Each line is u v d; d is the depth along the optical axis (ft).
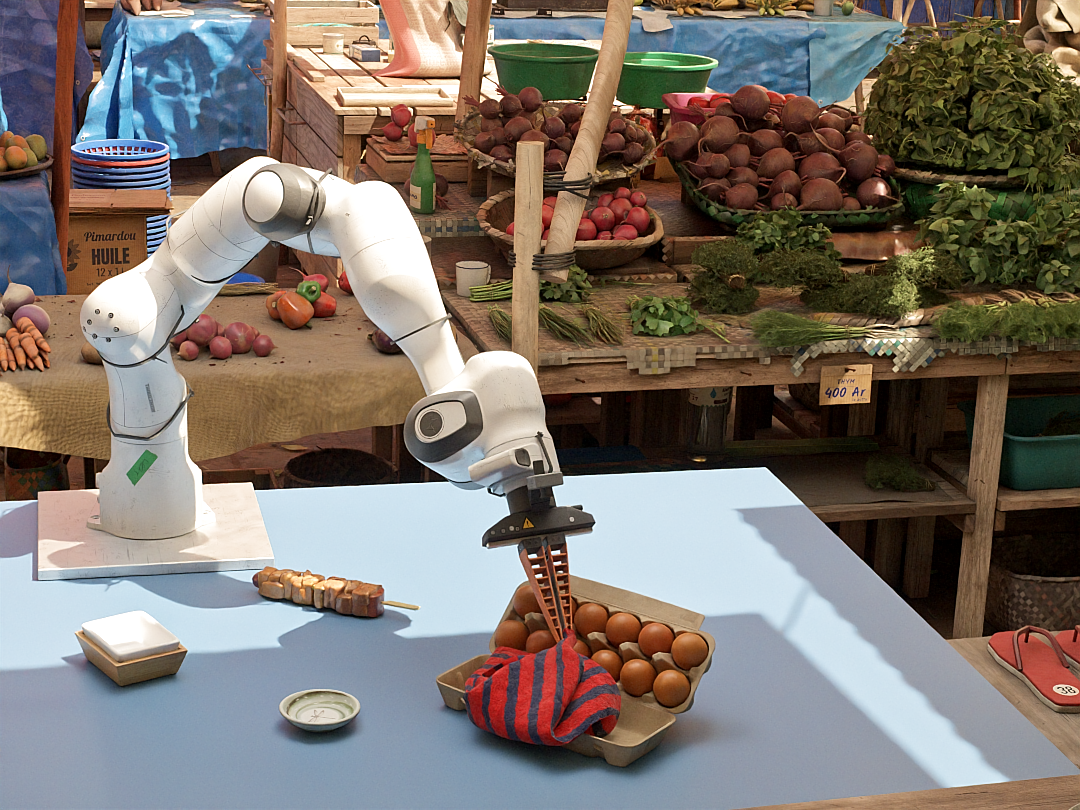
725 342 13.220
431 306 8.705
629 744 7.902
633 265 14.746
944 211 14.919
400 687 8.344
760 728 8.087
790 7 33.459
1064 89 15.947
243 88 30.178
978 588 14.303
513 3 32.126
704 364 13.179
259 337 12.712
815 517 10.470
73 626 8.824
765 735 8.029
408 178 16.625
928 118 15.872
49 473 13.380
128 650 8.402
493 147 15.504
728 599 9.369
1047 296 14.719
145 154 22.374
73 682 8.282
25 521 10.034
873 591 9.521
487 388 8.328
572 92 17.886
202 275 9.290
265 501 10.428
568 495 10.670
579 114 16.077
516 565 9.690
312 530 10.049
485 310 13.811
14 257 18.031
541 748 7.857
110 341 9.222
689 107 16.363
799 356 13.274
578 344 13.010
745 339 13.312
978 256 14.721
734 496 10.741
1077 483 14.408
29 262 18.087
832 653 8.818
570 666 7.868
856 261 15.285
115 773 7.542
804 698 8.369
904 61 16.134
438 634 8.876
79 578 9.342
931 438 15.194
